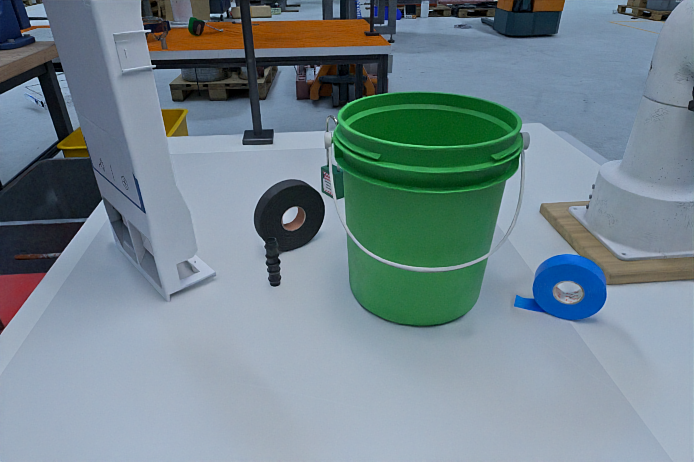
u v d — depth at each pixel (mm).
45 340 473
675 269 545
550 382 424
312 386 422
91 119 491
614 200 569
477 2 9829
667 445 371
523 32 6743
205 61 1864
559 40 6594
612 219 577
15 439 378
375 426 386
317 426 387
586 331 481
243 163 859
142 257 558
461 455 364
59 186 1432
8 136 3330
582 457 362
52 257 1087
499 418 392
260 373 435
